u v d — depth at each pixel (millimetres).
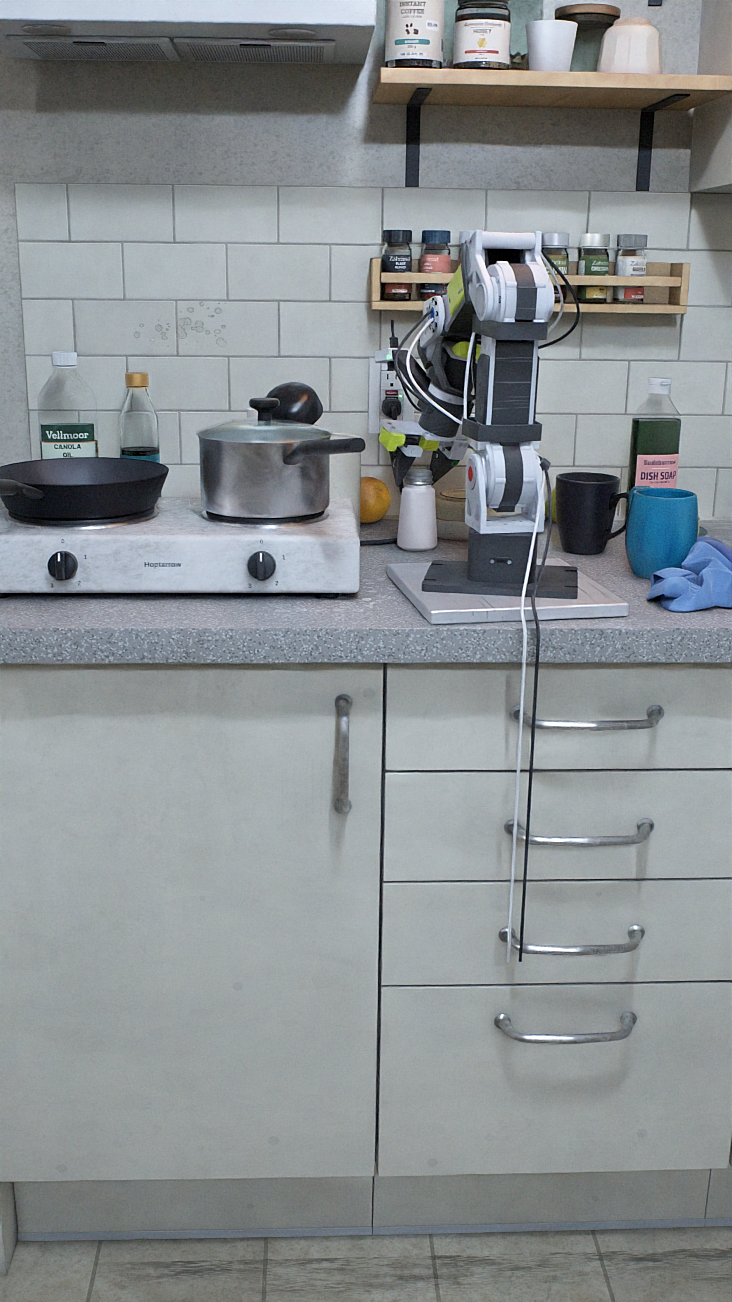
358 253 1831
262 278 1836
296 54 1642
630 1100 1604
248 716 1427
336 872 1490
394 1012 1550
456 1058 1574
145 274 1827
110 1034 1543
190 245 1818
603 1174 1715
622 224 1834
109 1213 1701
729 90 1588
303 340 1864
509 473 1430
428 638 1366
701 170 1762
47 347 1852
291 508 1503
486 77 1571
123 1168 1602
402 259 1784
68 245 1811
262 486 1486
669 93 1623
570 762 1460
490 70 1569
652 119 1796
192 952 1513
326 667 1413
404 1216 1722
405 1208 1718
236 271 1831
